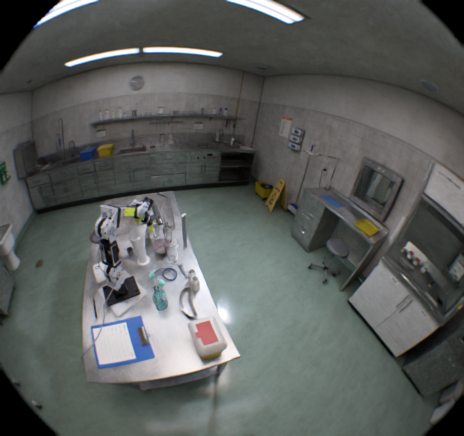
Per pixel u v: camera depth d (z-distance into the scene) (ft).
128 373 1.452
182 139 11.630
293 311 5.739
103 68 5.868
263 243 8.670
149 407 2.279
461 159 2.225
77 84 5.423
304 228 8.324
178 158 10.299
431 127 3.092
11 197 3.636
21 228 4.686
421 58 1.233
